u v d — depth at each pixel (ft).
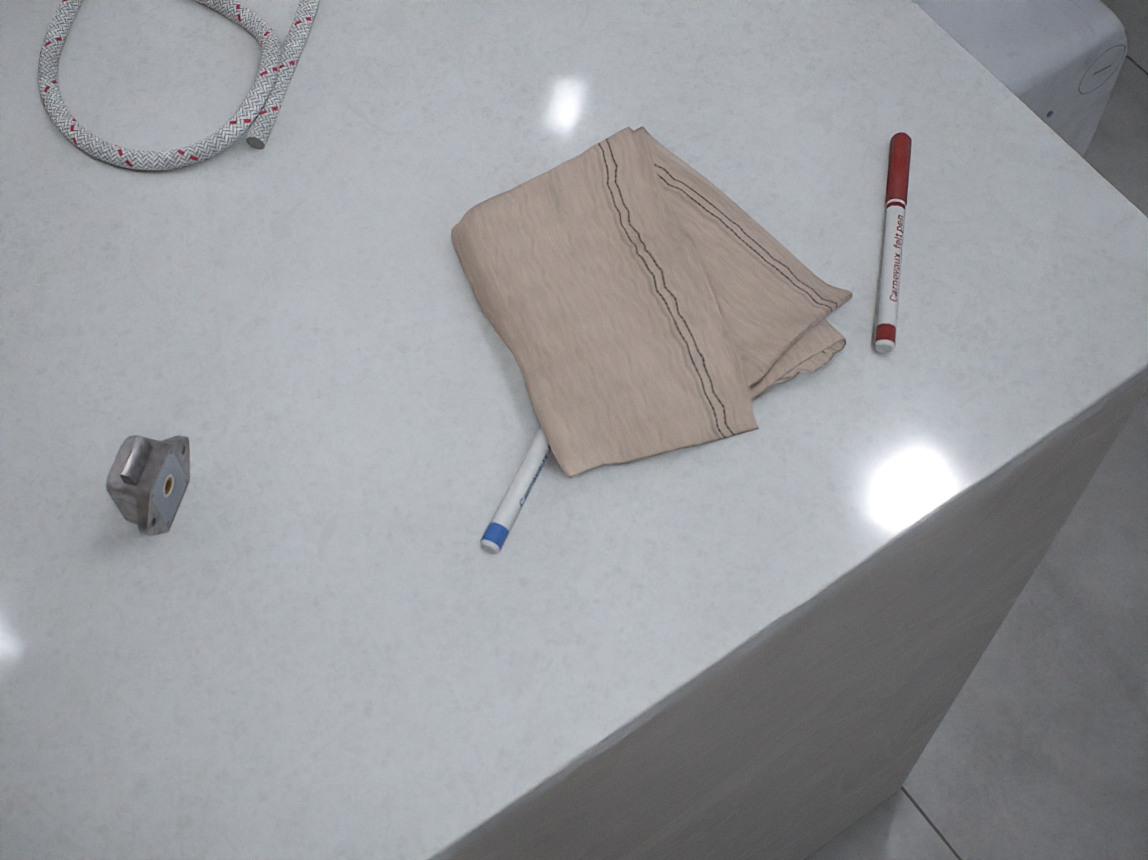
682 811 3.341
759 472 2.549
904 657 3.545
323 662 2.402
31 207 2.822
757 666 2.754
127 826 2.285
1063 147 2.860
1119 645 5.586
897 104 2.912
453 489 2.541
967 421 2.590
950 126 2.886
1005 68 5.256
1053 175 2.830
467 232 2.694
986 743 5.420
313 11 3.006
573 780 2.579
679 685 2.381
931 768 5.381
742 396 2.577
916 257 2.748
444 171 2.850
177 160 2.831
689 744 2.896
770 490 2.533
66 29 2.997
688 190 2.759
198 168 2.860
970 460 2.555
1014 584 3.689
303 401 2.623
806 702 3.258
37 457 2.578
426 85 2.947
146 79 2.962
